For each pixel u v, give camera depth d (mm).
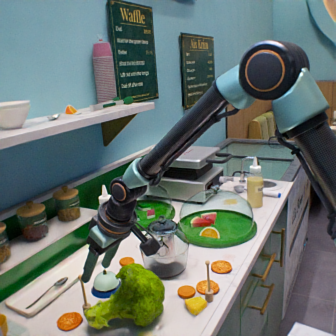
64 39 1176
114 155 1485
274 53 342
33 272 937
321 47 3779
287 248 1730
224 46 2566
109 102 1212
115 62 1398
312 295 2103
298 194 1923
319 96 349
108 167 1407
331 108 3897
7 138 771
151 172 517
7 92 999
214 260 984
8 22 978
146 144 1706
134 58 1514
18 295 860
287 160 2059
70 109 1135
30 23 1046
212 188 1123
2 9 956
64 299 852
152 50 1639
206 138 2390
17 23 1005
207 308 787
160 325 744
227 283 874
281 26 3912
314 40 3792
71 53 1212
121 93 1452
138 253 1051
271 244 1323
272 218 1222
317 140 352
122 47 1430
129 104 1304
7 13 972
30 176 1100
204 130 444
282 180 1664
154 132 1765
